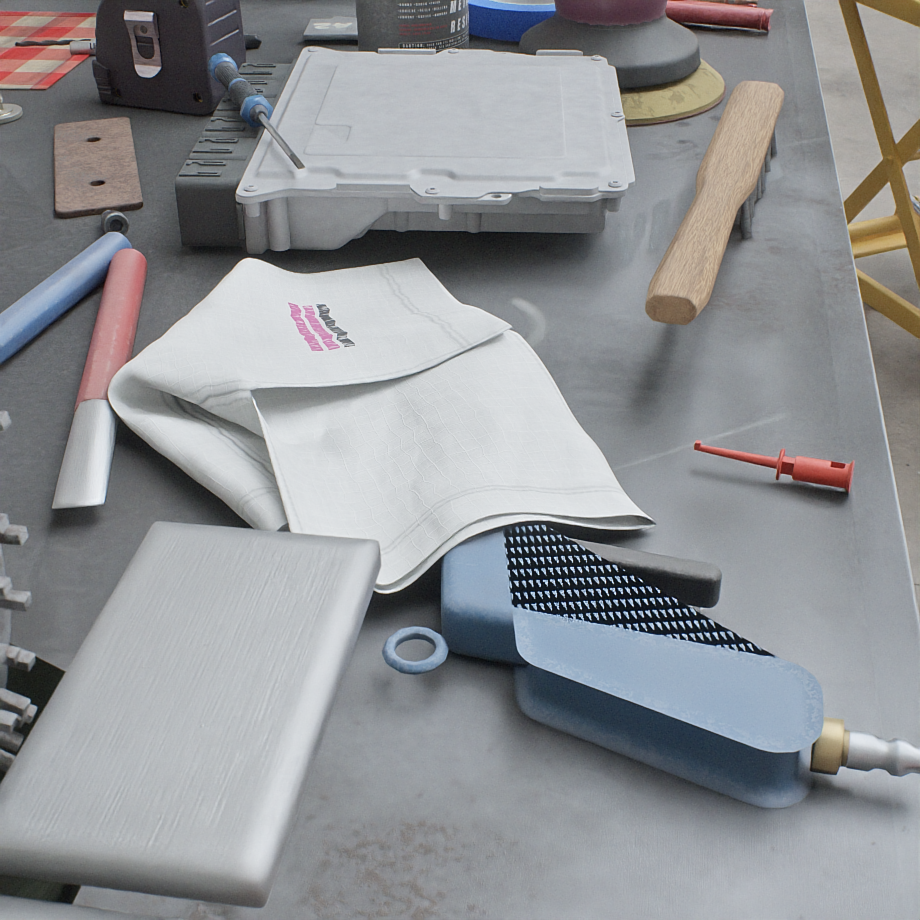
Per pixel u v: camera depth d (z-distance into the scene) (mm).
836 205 694
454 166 635
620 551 426
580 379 550
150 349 521
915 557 1899
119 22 809
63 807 168
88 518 474
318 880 342
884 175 2229
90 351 550
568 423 499
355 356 540
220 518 473
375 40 858
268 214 634
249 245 647
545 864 345
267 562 209
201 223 645
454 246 660
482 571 412
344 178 628
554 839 352
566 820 357
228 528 217
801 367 555
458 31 863
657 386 544
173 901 337
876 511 470
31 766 174
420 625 424
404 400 517
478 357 528
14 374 561
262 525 448
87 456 484
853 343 571
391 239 666
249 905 161
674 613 394
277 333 566
